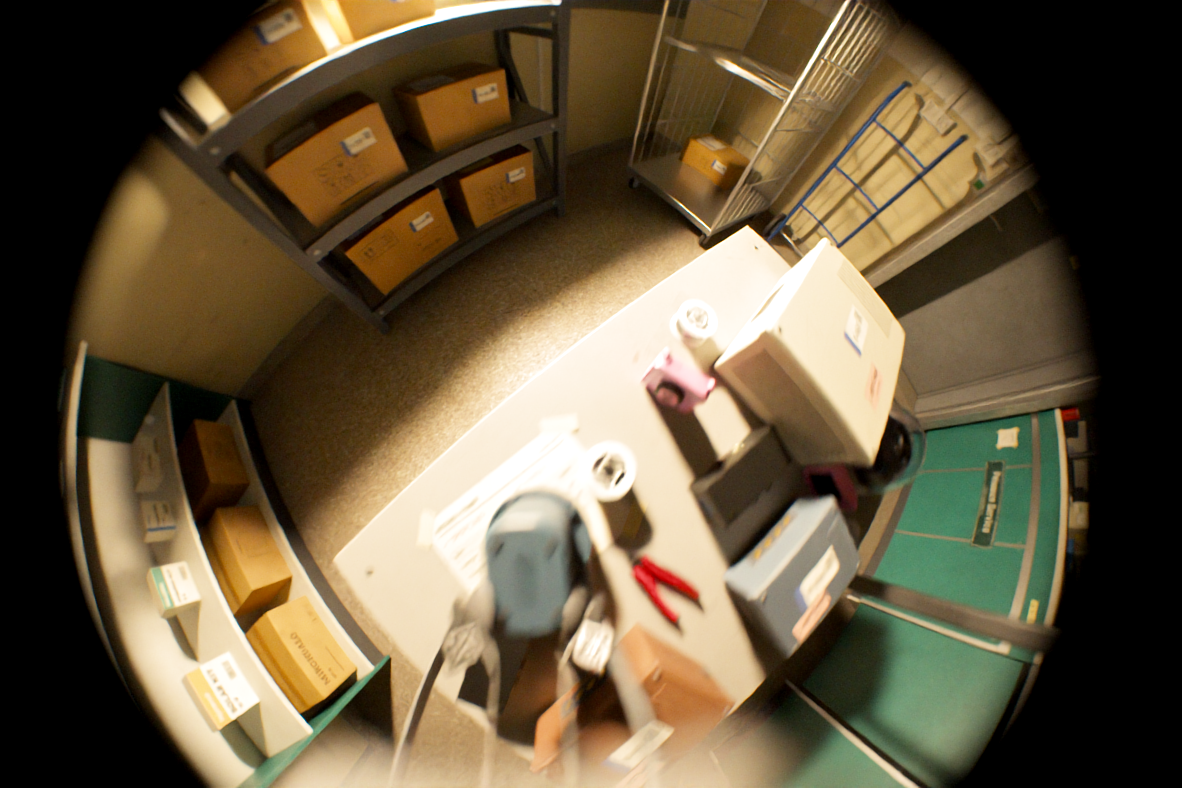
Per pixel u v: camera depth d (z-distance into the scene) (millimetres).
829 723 547
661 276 1211
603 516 277
